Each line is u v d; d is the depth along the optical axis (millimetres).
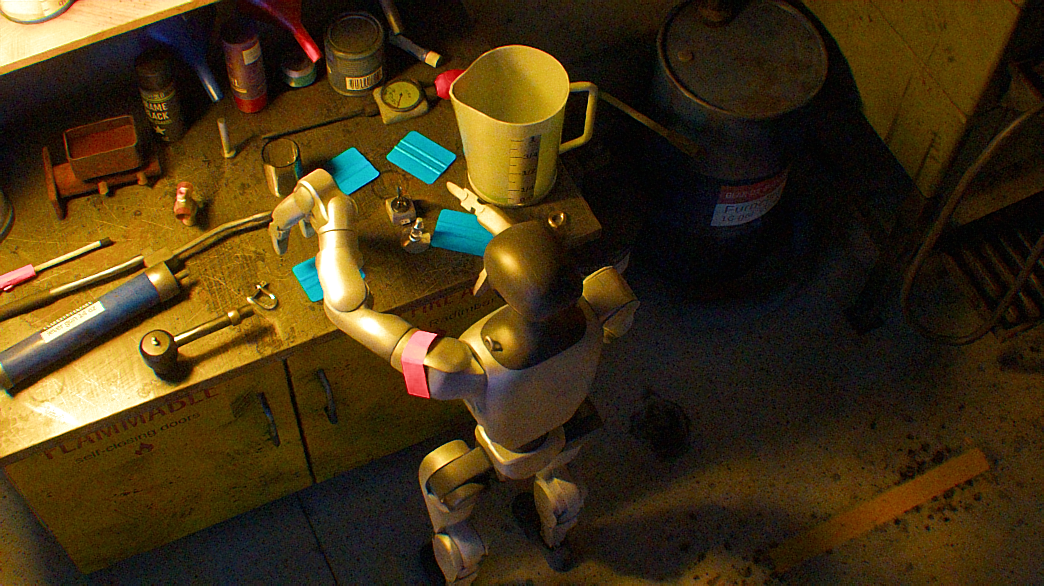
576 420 2391
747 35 2933
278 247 2236
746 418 3194
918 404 3229
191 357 2216
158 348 2139
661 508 3066
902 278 3418
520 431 2151
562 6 2966
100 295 2271
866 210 3159
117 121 2319
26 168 2405
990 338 3334
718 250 3249
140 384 2186
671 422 3180
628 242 3009
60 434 2133
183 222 2356
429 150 2451
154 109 2355
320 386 2622
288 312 2269
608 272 2076
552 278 1839
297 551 2978
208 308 2267
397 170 2431
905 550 3028
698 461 3131
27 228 2337
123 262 2277
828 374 3264
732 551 3016
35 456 2355
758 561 3005
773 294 3302
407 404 2860
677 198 3118
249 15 2394
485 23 2895
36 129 2452
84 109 2481
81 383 2182
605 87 3302
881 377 3265
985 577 2997
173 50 2332
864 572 2998
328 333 2255
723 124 2840
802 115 2886
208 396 2458
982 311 3031
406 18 2623
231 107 2493
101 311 2189
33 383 2178
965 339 3053
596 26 3082
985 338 3333
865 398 3233
